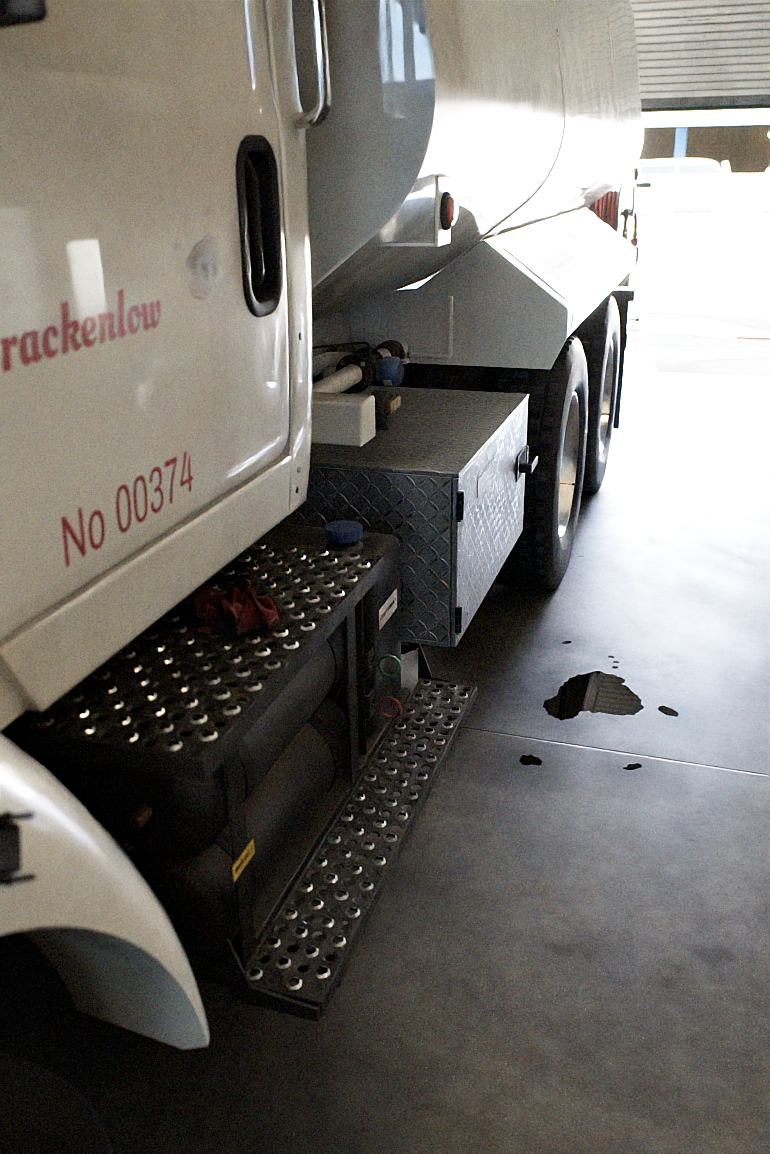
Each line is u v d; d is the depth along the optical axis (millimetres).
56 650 1165
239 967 1554
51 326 1062
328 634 1708
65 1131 1046
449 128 1865
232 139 1400
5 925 850
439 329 3466
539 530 3686
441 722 2307
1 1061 967
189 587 1472
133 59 1169
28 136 997
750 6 7064
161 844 1521
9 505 1034
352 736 2033
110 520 1223
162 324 1275
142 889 1110
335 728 2029
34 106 1001
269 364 1604
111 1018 1313
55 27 1033
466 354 3469
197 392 1386
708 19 7171
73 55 1064
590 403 4797
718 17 7148
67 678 1201
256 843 1691
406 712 2348
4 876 810
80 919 961
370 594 2072
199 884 1556
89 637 1231
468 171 2138
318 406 2212
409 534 2414
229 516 1557
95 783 1539
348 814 1984
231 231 1427
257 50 1467
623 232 6248
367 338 3447
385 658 2215
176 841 1509
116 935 1028
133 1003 1263
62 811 969
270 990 1565
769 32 7084
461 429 2698
